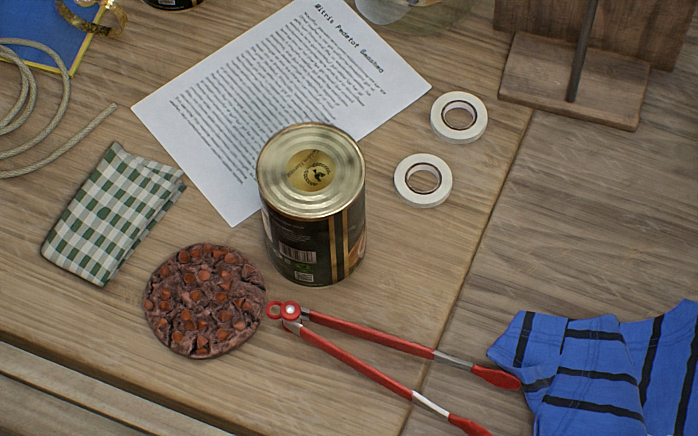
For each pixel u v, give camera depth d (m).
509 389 1.057
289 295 1.095
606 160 1.147
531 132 1.160
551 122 1.165
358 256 1.089
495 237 1.116
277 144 1.016
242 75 1.189
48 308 1.092
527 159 1.149
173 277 1.084
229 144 1.158
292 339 1.078
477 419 1.046
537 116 1.168
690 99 1.174
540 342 1.071
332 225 1.005
